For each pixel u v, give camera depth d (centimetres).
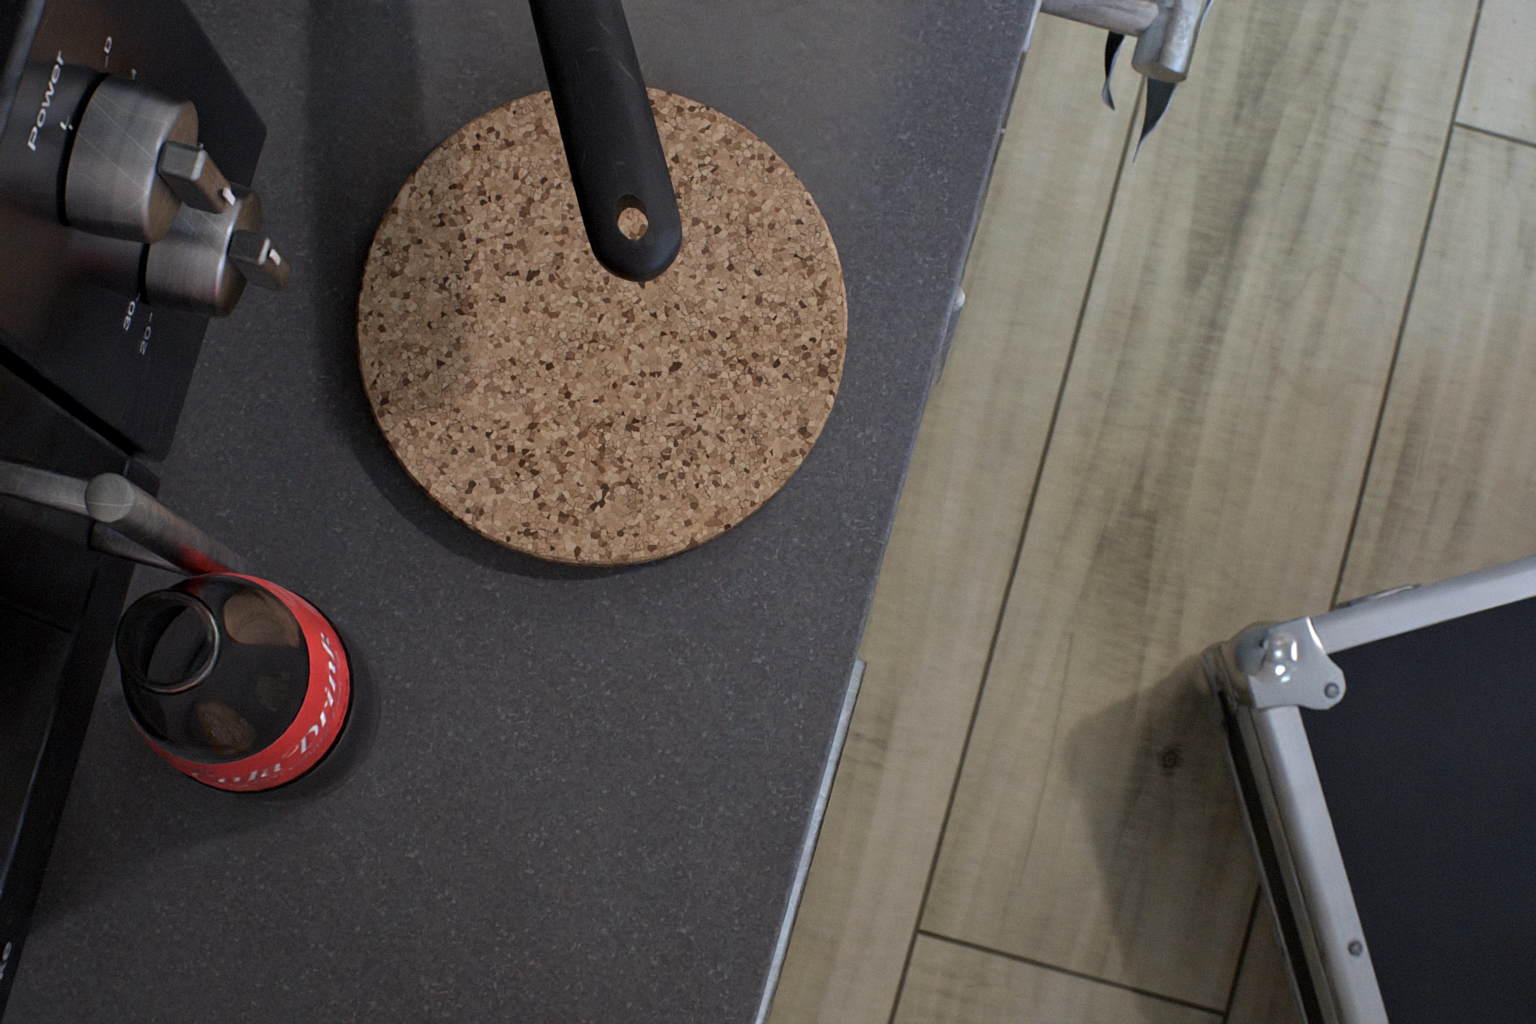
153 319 86.2
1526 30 189.6
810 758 93.0
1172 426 186.4
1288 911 175.2
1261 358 186.9
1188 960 182.2
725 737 93.0
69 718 88.9
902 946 182.3
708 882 92.5
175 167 73.5
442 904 92.4
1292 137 188.7
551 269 93.8
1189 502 185.8
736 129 94.4
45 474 72.9
